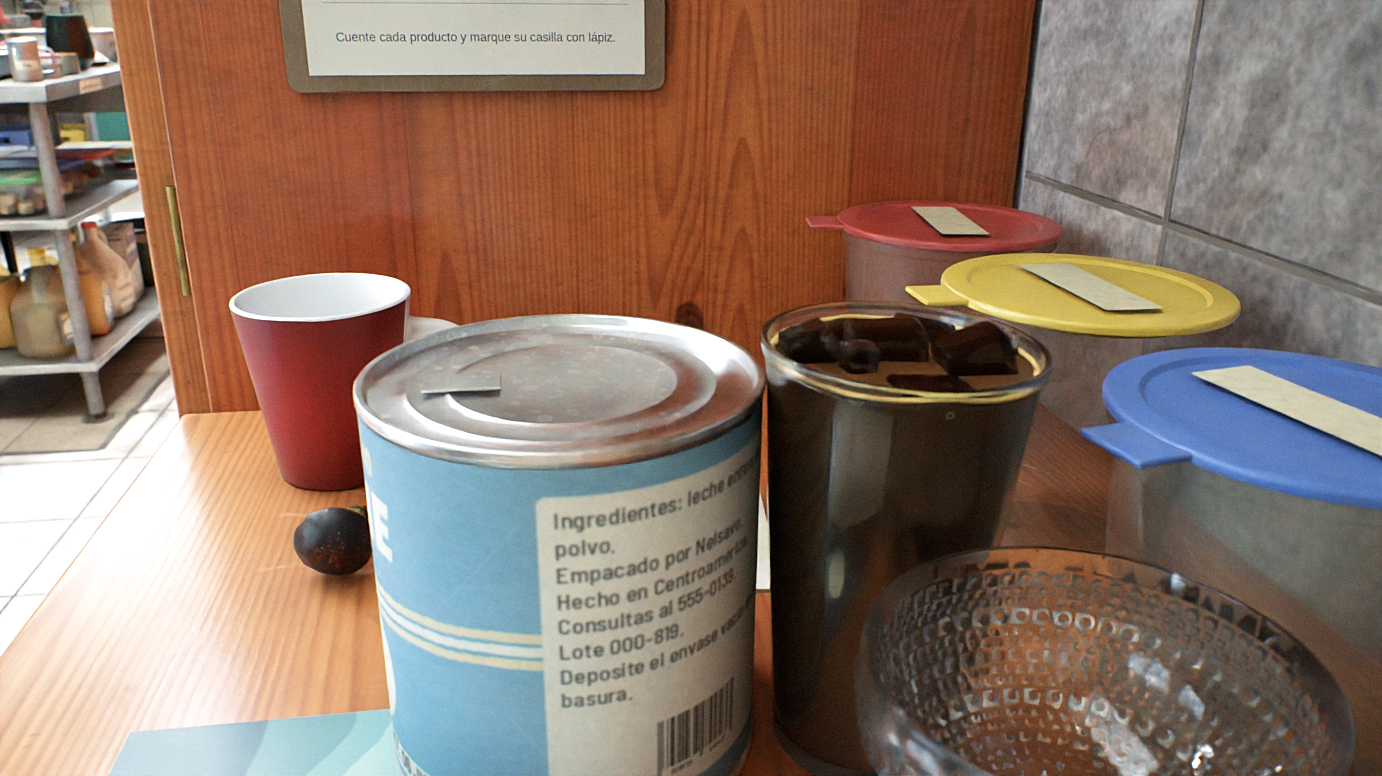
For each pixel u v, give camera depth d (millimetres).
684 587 300
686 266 703
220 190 637
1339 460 291
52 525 2293
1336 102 422
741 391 326
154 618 438
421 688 313
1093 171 606
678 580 298
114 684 395
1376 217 405
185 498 542
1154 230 551
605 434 293
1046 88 655
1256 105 469
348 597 455
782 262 714
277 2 606
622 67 644
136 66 622
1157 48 539
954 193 717
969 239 556
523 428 296
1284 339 459
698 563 301
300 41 609
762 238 706
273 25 610
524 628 289
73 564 478
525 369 342
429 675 308
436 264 675
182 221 639
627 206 683
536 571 283
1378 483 273
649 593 294
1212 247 505
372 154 645
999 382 308
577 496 276
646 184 680
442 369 342
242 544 498
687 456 286
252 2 604
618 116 662
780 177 693
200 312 660
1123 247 580
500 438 287
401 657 317
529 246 681
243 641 423
